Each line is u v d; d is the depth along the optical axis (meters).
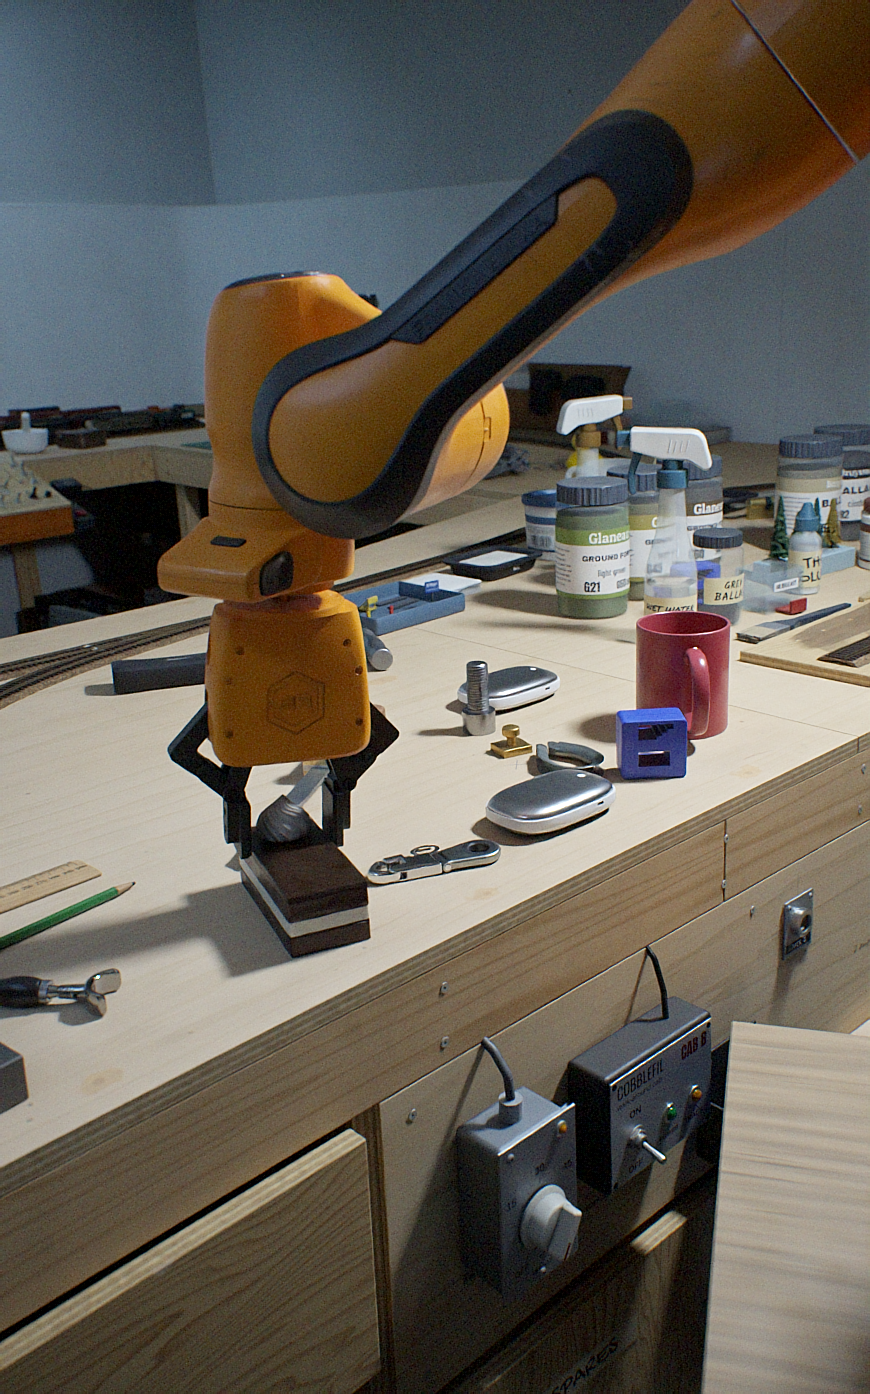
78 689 1.356
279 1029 0.744
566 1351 0.984
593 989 0.947
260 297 0.739
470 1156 0.859
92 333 3.891
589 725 1.193
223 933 0.846
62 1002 0.776
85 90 3.770
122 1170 0.689
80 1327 0.672
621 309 3.070
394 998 0.805
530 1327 0.971
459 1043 0.856
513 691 1.231
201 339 4.126
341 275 3.742
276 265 3.939
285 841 0.873
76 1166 0.669
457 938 0.834
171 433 3.467
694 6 0.632
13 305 3.719
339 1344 0.809
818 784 1.112
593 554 1.513
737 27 0.609
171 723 1.243
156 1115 0.697
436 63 3.326
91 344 3.896
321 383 0.649
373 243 3.615
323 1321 0.795
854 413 2.715
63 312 3.820
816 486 1.771
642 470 1.592
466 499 2.497
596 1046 0.953
